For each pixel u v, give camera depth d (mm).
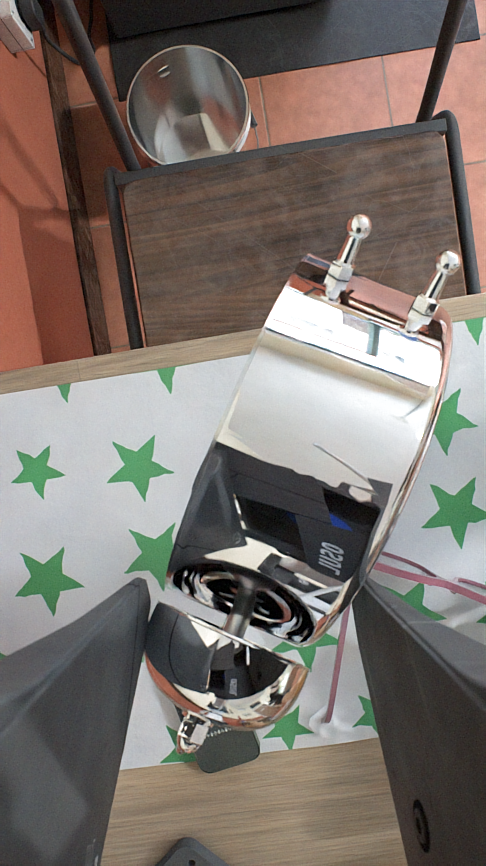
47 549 400
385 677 117
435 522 390
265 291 667
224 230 662
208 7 1015
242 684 127
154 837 416
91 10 1030
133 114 933
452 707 81
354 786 408
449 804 84
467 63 1072
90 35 1061
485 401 382
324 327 129
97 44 1090
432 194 652
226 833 414
